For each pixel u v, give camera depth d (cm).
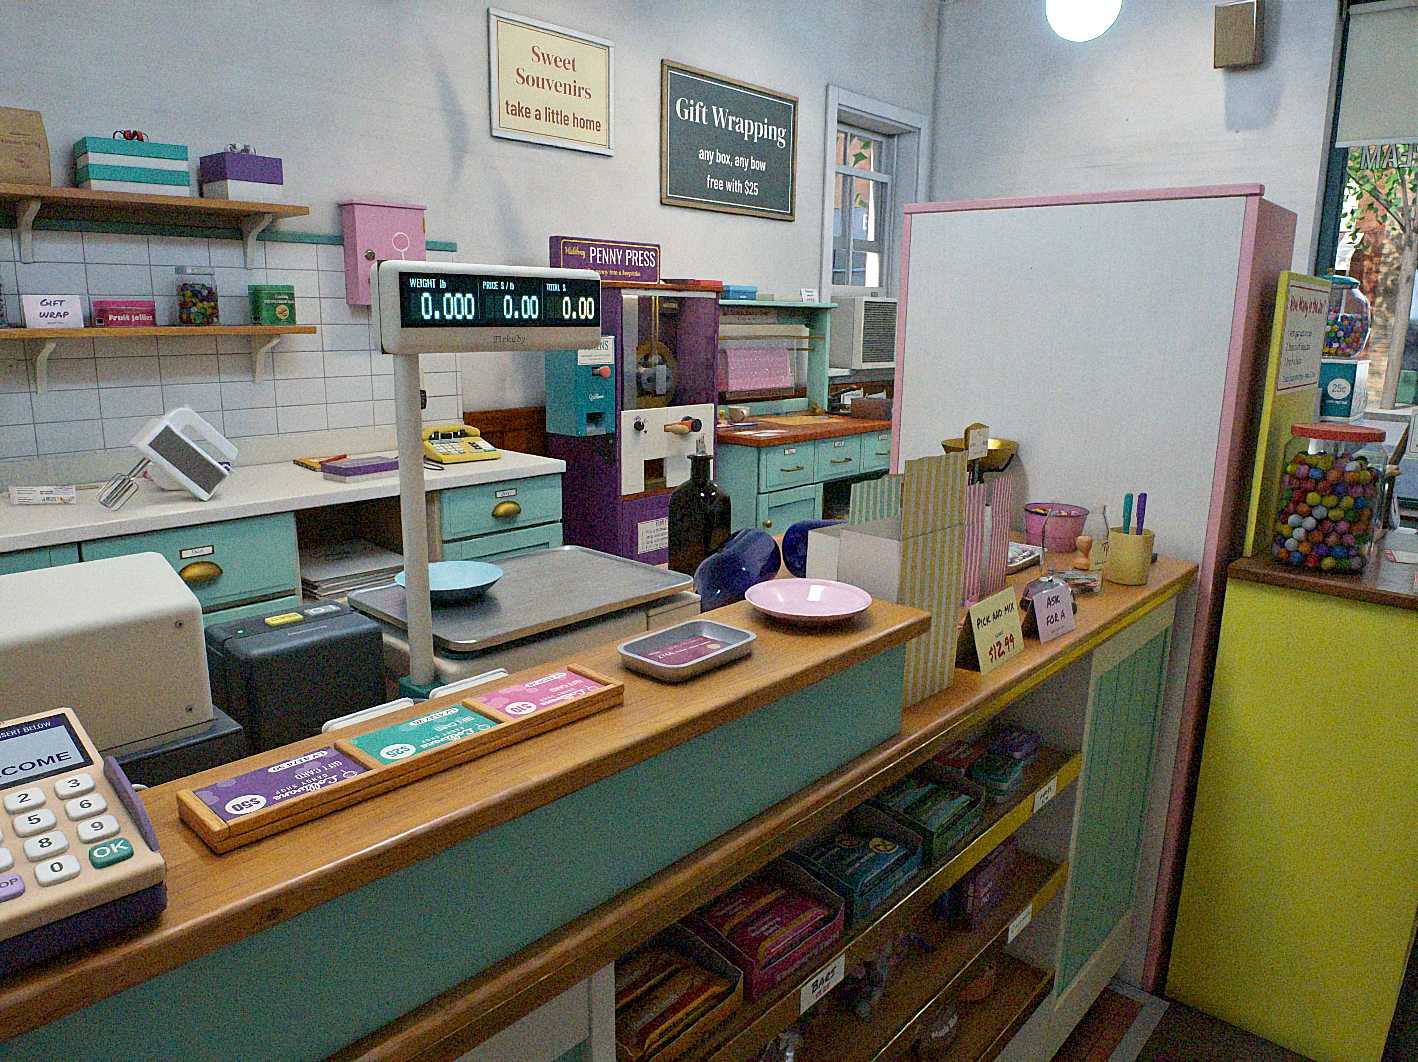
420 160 297.9
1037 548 172.3
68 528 193.4
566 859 65.6
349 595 103.4
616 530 324.2
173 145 228.9
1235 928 178.7
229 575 221.1
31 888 40.7
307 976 52.0
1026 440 192.0
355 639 88.3
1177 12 424.5
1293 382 178.1
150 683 68.6
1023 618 136.9
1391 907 159.9
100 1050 44.2
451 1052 58.4
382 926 55.2
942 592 106.2
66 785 46.8
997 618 119.3
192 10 242.9
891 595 100.5
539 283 90.8
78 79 226.8
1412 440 363.0
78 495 225.9
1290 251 178.8
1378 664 156.5
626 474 322.7
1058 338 184.4
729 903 100.1
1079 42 455.9
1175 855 185.2
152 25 236.7
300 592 237.0
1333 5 383.8
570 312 94.1
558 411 308.2
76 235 231.7
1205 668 178.1
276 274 270.0
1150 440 175.5
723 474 364.3
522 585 109.7
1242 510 180.4
